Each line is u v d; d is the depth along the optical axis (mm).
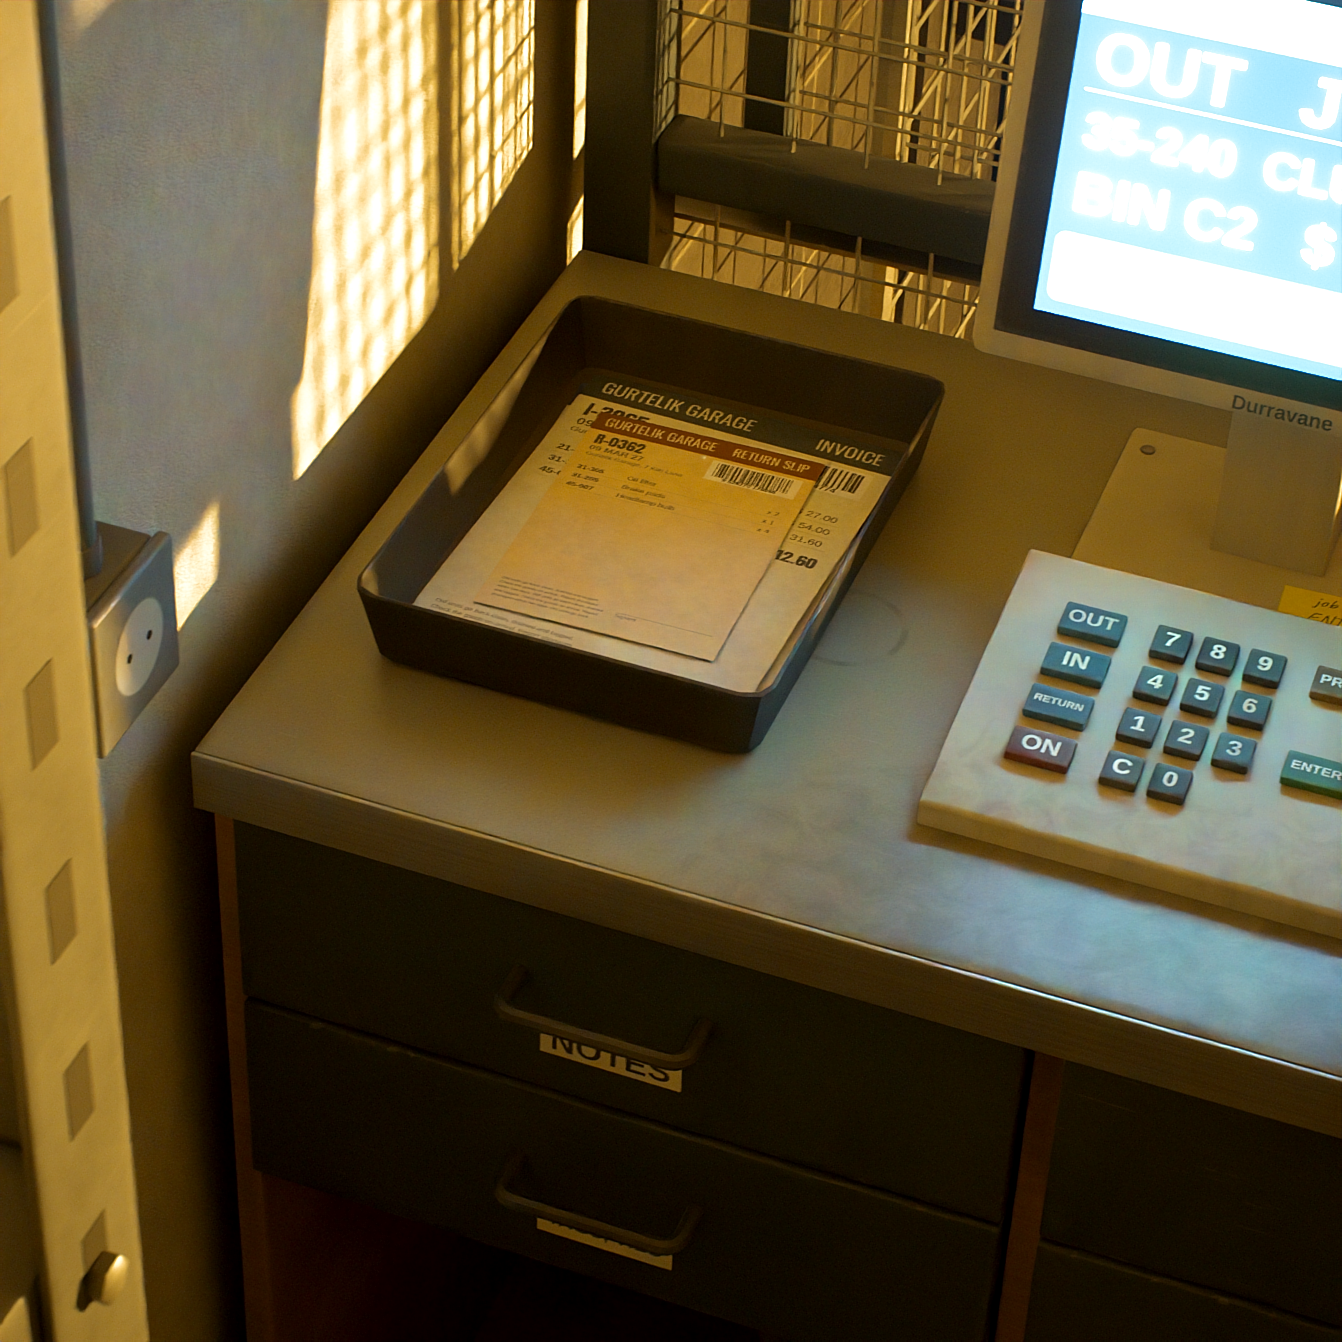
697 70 2596
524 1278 2766
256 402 1964
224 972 2063
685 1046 1897
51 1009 700
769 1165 1962
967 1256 1945
